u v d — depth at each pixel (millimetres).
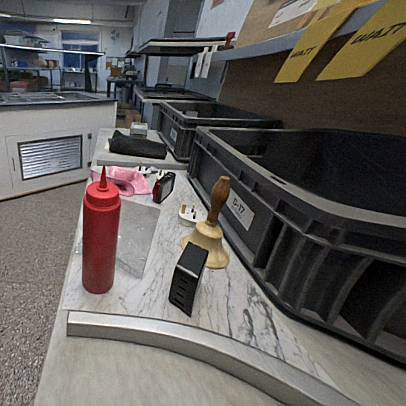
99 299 324
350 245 287
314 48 478
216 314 321
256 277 382
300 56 496
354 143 560
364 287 314
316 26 490
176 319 309
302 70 484
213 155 518
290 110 712
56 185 2102
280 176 658
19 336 1018
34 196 1991
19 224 1643
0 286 1204
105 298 326
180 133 781
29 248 1437
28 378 930
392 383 325
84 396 254
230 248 431
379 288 306
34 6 8235
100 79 9406
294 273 316
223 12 1335
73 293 331
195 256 318
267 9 898
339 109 615
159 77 2970
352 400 282
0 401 907
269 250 356
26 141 1788
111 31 8470
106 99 2050
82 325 278
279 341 316
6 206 1840
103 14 8196
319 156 604
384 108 566
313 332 337
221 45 1085
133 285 346
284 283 325
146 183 609
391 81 571
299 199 295
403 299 300
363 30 432
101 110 2052
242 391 276
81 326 278
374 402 307
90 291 329
